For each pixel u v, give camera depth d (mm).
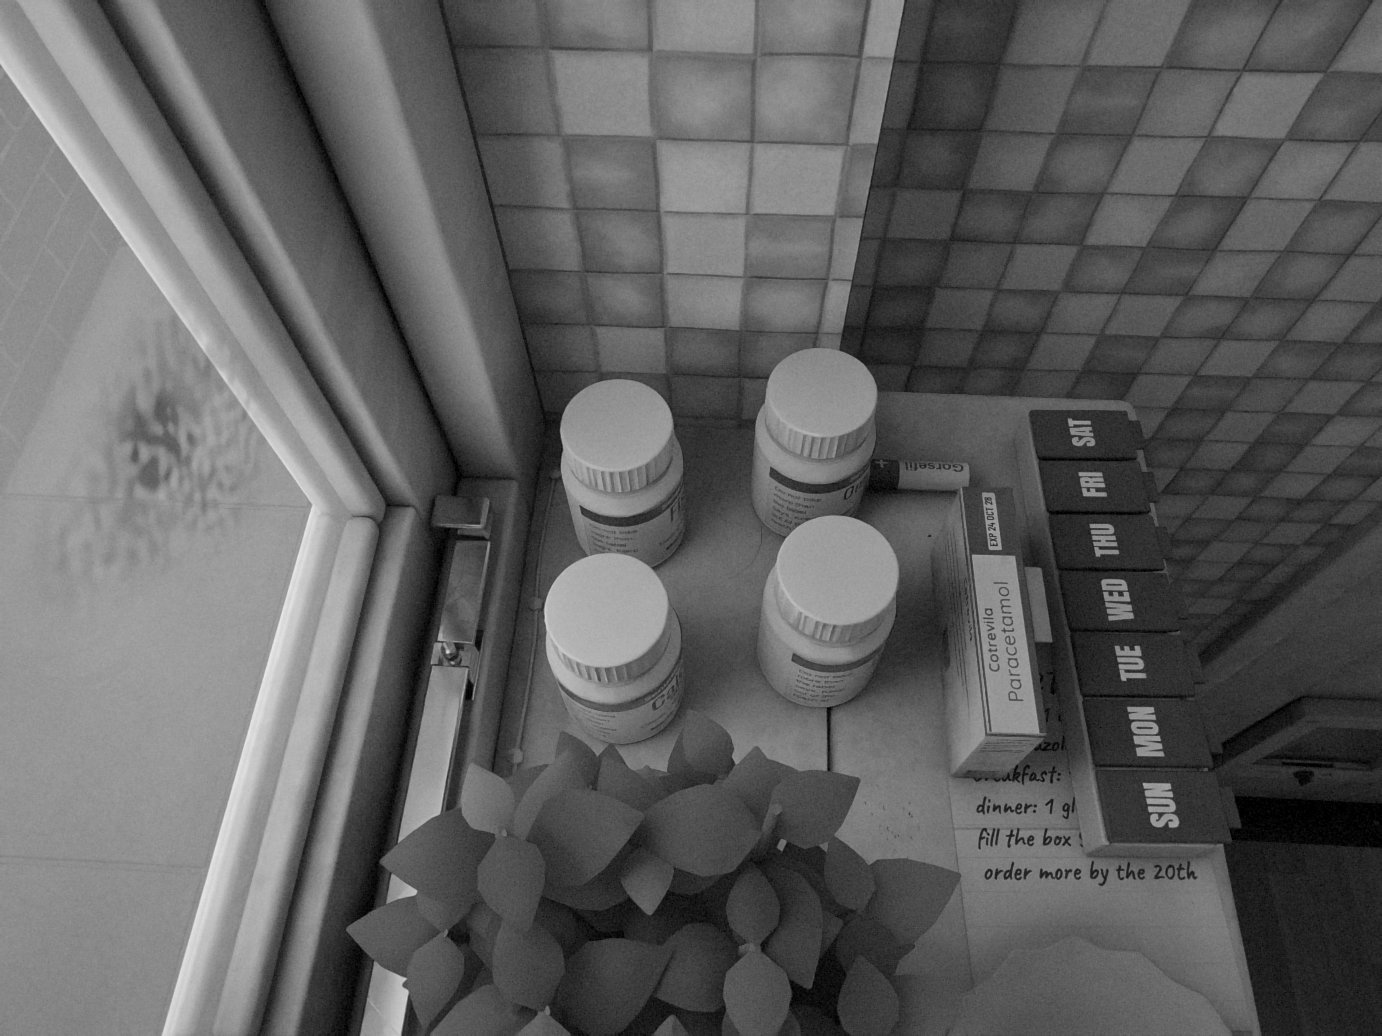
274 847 309
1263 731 1122
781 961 212
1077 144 436
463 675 376
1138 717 385
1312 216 465
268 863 307
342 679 344
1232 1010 358
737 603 441
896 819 394
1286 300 515
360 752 338
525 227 377
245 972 292
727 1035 209
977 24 389
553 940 206
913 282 518
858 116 325
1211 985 362
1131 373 575
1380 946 1301
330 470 342
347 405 328
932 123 431
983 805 395
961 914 376
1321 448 631
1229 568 782
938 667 424
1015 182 457
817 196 356
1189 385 581
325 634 345
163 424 249
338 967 325
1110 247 489
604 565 355
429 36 286
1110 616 407
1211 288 510
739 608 439
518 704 419
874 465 459
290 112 265
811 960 212
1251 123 422
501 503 427
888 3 290
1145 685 392
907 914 243
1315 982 1281
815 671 375
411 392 374
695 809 218
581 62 313
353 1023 329
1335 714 1040
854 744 409
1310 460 643
